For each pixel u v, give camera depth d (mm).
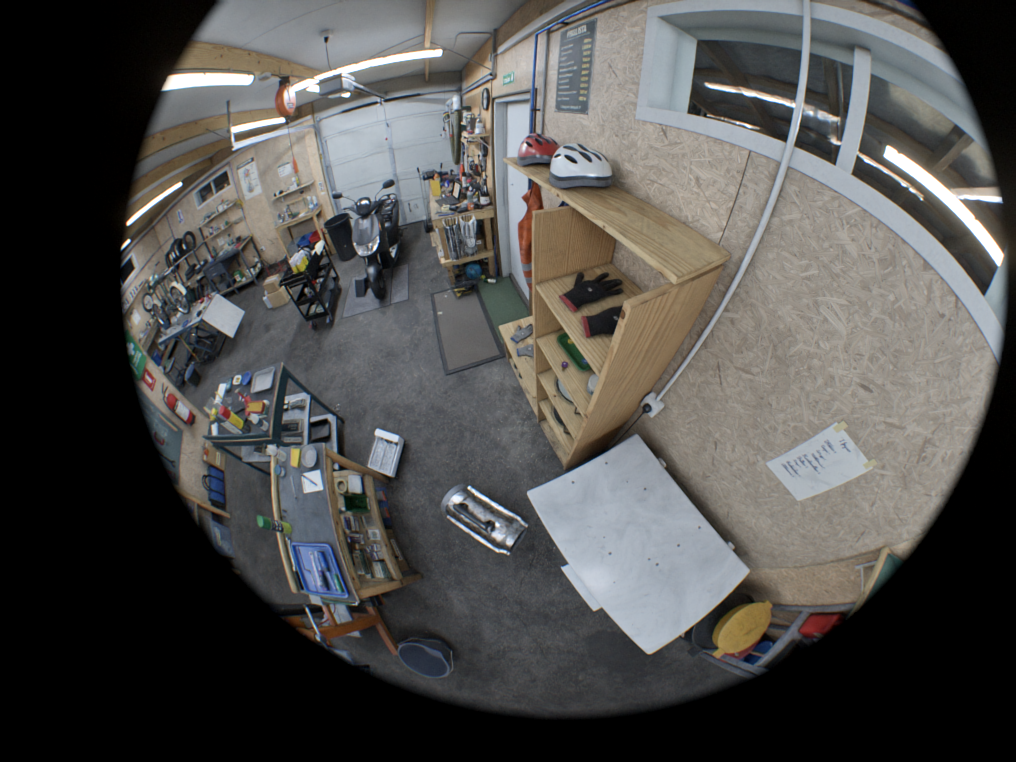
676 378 787
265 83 568
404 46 1352
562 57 862
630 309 418
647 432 1029
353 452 1175
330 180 2853
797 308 393
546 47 918
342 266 3003
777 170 368
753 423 516
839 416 276
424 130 3371
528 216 1305
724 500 601
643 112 631
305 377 1512
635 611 289
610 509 667
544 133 1211
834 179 258
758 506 451
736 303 545
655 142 641
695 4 318
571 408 1077
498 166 2266
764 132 1503
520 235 1379
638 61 565
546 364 1208
